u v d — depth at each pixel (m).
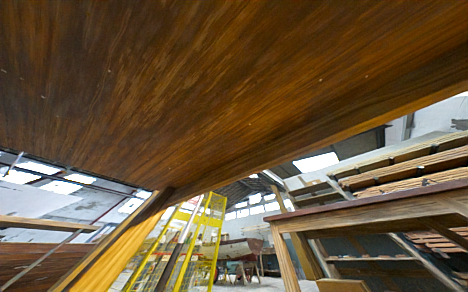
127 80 0.203
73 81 0.203
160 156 0.351
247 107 0.241
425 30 0.162
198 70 0.193
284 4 0.144
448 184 0.551
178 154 0.346
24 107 0.237
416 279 1.269
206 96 0.224
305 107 0.242
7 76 0.197
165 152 0.339
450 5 0.146
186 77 0.200
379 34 0.164
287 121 0.266
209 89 0.215
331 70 0.195
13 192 4.948
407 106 0.147
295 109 0.245
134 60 0.183
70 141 0.304
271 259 4.246
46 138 0.296
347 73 0.198
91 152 0.336
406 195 0.603
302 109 0.245
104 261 0.253
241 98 0.227
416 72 0.187
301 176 3.407
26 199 5.145
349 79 0.205
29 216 5.067
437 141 1.839
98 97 0.223
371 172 2.044
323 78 0.203
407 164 1.823
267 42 0.169
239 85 0.210
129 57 0.180
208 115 0.253
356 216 0.676
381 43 0.171
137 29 0.158
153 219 0.370
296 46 0.172
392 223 0.911
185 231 0.579
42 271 1.798
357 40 0.168
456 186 0.533
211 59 0.183
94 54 0.177
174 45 0.170
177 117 0.256
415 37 0.167
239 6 0.145
